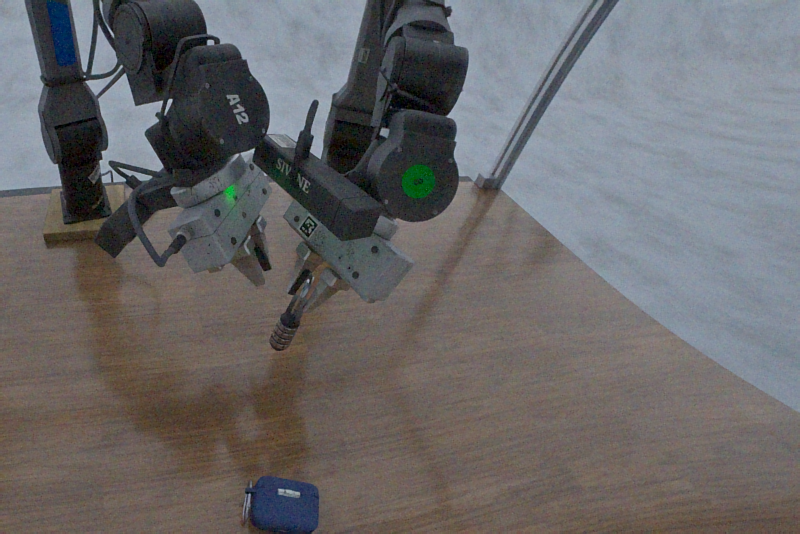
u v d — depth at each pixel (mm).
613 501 405
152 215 394
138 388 460
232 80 266
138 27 279
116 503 371
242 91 271
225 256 324
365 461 420
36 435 409
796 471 455
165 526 361
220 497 384
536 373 519
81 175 591
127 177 408
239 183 362
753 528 405
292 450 424
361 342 534
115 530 354
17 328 502
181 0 299
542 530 379
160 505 374
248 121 277
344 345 529
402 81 300
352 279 350
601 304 633
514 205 838
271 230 686
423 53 291
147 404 448
